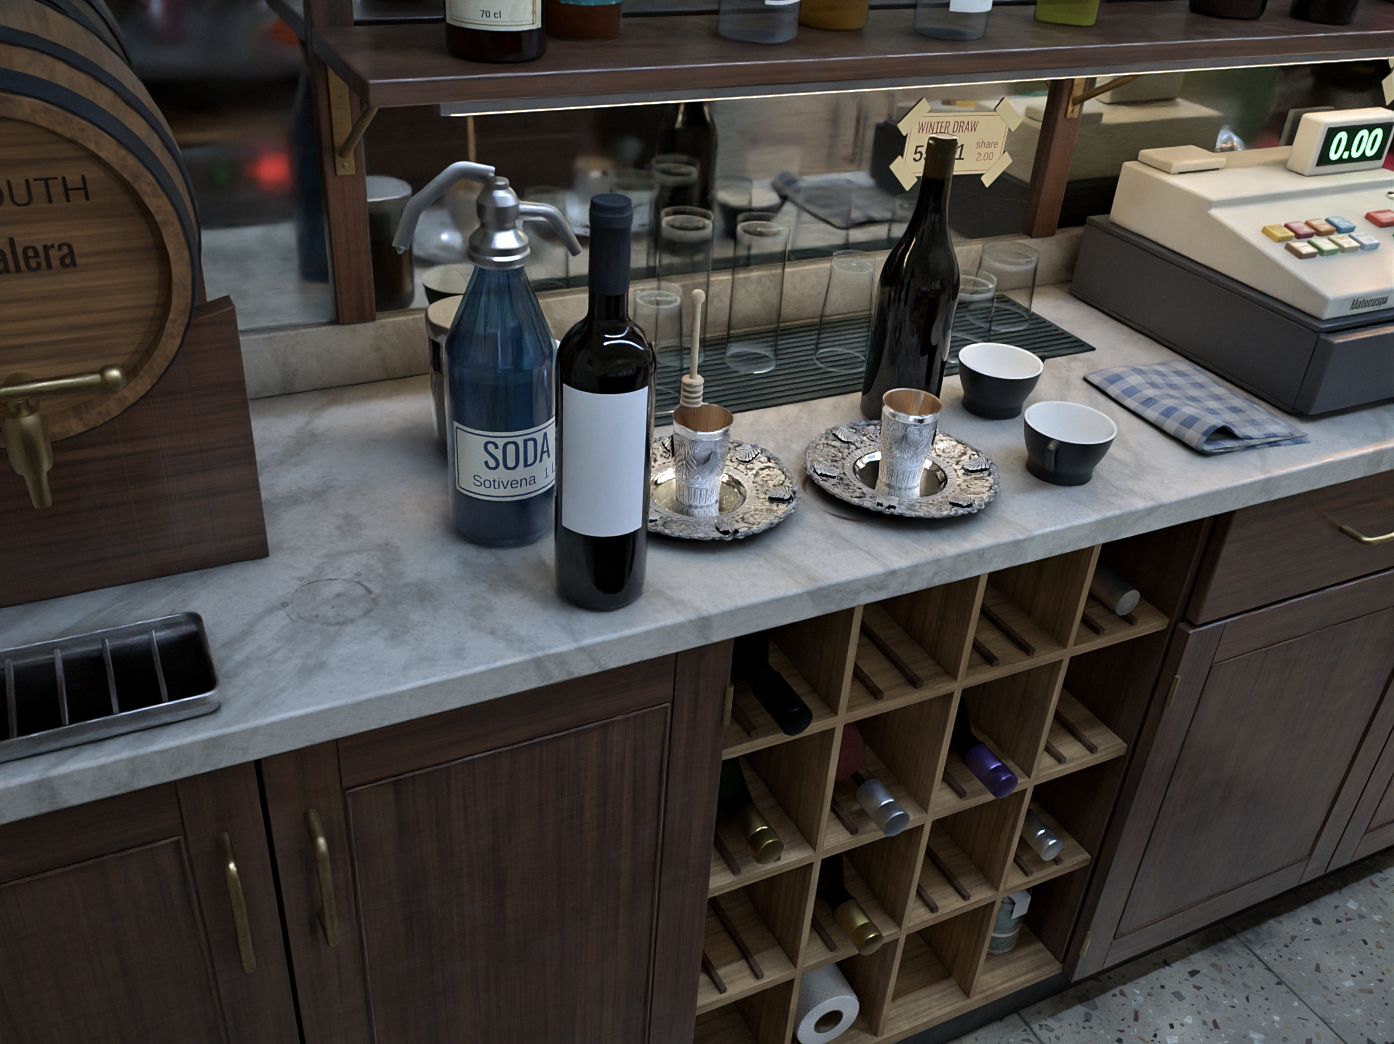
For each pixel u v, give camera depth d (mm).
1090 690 1561
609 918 1202
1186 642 1408
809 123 1430
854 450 1255
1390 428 1393
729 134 1392
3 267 816
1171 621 1417
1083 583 1314
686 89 1109
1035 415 1265
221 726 879
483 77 1024
